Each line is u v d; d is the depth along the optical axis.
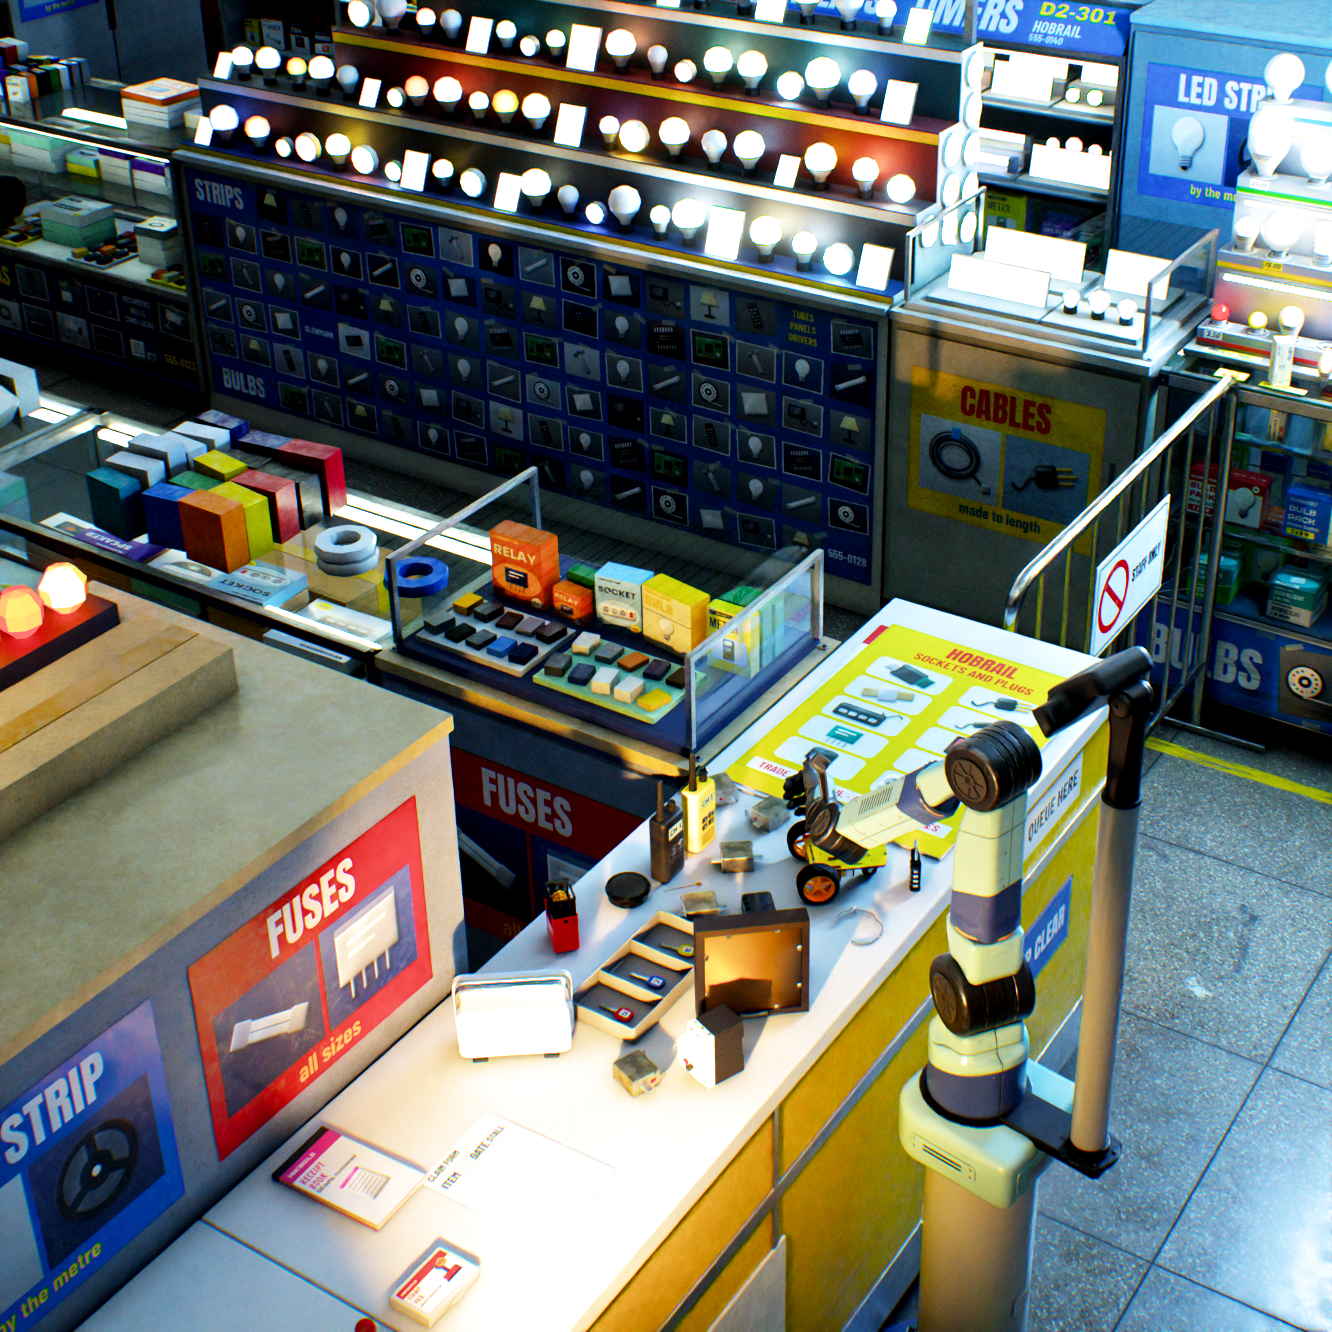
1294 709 5.092
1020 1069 2.923
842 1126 3.082
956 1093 2.923
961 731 3.536
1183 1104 4.045
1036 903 3.621
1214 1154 3.926
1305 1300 3.613
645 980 2.970
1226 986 4.353
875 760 3.461
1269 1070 4.126
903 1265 3.475
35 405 4.780
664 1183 2.629
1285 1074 4.116
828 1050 2.961
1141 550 4.457
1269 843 4.796
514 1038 2.814
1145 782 5.021
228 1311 2.456
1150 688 2.541
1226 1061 4.151
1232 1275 3.665
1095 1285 3.649
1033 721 3.561
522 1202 2.602
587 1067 2.820
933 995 2.935
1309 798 4.953
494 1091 2.781
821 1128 3.011
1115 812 2.592
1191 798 4.960
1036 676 3.691
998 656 3.754
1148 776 5.044
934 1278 3.093
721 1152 2.680
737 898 3.146
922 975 3.217
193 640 2.851
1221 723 5.249
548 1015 2.793
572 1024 2.860
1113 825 2.602
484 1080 2.800
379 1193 2.607
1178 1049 4.184
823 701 3.626
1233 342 4.960
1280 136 4.882
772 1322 3.021
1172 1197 3.830
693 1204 2.644
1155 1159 3.916
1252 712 5.163
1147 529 4.457
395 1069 2.822
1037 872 3.570
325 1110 2.753
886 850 3.172
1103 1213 3.798
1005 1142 2.899
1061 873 3.702
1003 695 3.636
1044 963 3.746
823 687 3.667
